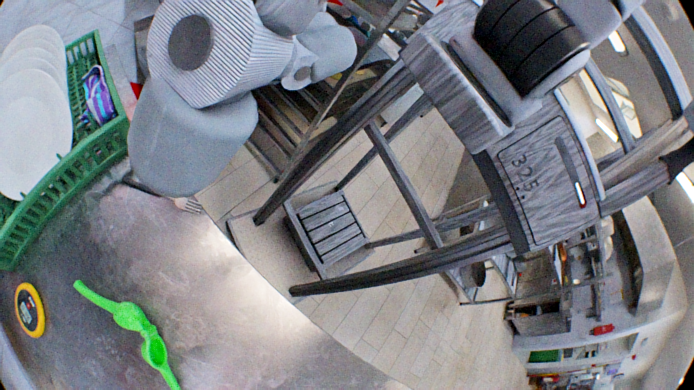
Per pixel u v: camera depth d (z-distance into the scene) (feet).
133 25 1.215
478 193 5.962
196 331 0.927
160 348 0.747
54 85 0.380
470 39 0.674
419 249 5.691
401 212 6.184
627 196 0.434
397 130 2.567
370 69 3.289
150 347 0.642
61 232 0.591
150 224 1.016
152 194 1.080
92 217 0.783
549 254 3.165
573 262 6.955
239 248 3.299
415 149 7.836
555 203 0.793
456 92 0.629
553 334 5.326
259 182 4.495
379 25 1.606
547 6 0.301
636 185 0.376
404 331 4.711
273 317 1.192
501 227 1.232
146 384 0.586
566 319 4.908
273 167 4.239
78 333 0.443
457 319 5.718
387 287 4.999
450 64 0.605
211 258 1.154
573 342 4.111
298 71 0.186
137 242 0.932
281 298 1.268
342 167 5.757
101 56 0.774
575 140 0.654
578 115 9.852
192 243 1.125
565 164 0.717
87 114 0.731
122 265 0.826
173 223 1.102
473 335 5.818
